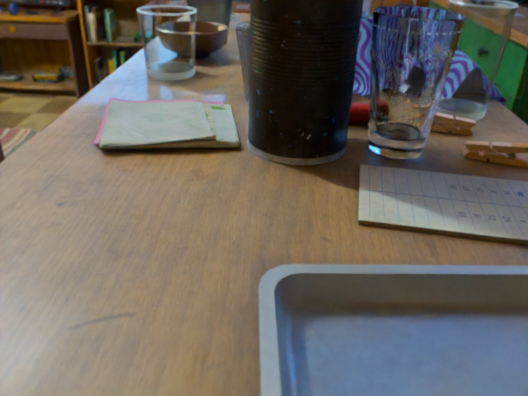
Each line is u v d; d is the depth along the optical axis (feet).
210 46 2.540
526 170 1.496
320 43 1.307
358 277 0.899
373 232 1.155
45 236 1.093
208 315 0.888
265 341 0.741
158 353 0.805
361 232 1.153
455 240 1.136
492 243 1.130
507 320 0.884
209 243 1.091
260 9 1.323
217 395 0.736
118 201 1.243
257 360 0.799
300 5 1.259
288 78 1.355
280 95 1.385
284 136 1.438
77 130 1.657
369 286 0.901
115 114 1.692
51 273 0.979
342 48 1.341
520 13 5.732
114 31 11.347
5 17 10.383
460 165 1.512
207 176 1.385
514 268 0.926
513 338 0.844
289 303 0.887
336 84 1.385
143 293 0.935
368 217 1.190
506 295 0.915
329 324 0.860
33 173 1.364
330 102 1.400
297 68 1.336
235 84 2.213
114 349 0.809
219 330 0.856
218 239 1.107
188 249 1.068
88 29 11.067
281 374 0.698
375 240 1.125
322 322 0.864
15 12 10.419
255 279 0.985
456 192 1.323
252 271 1.007
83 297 0.919
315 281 0.896
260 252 1.068
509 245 1.125
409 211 1.223
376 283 0.901
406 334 0.845
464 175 1.419
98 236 1.101
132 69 2.381
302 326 0.854
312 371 0.767
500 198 1.301
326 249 1.086
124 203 1.235
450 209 1.239
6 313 0.875
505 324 0.874
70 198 1.248
